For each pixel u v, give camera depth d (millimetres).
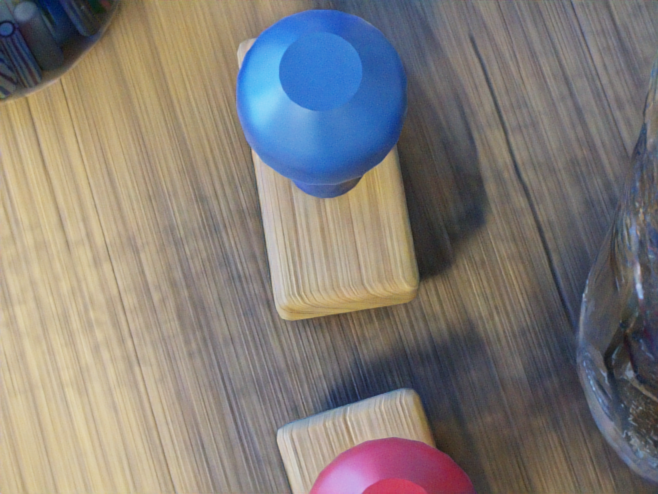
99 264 390
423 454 308
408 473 303
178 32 404
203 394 381
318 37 324
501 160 394
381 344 383
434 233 390
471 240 389
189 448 378
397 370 382
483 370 381
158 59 403
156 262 390
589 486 374
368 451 309
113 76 402
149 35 404
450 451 377
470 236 390
